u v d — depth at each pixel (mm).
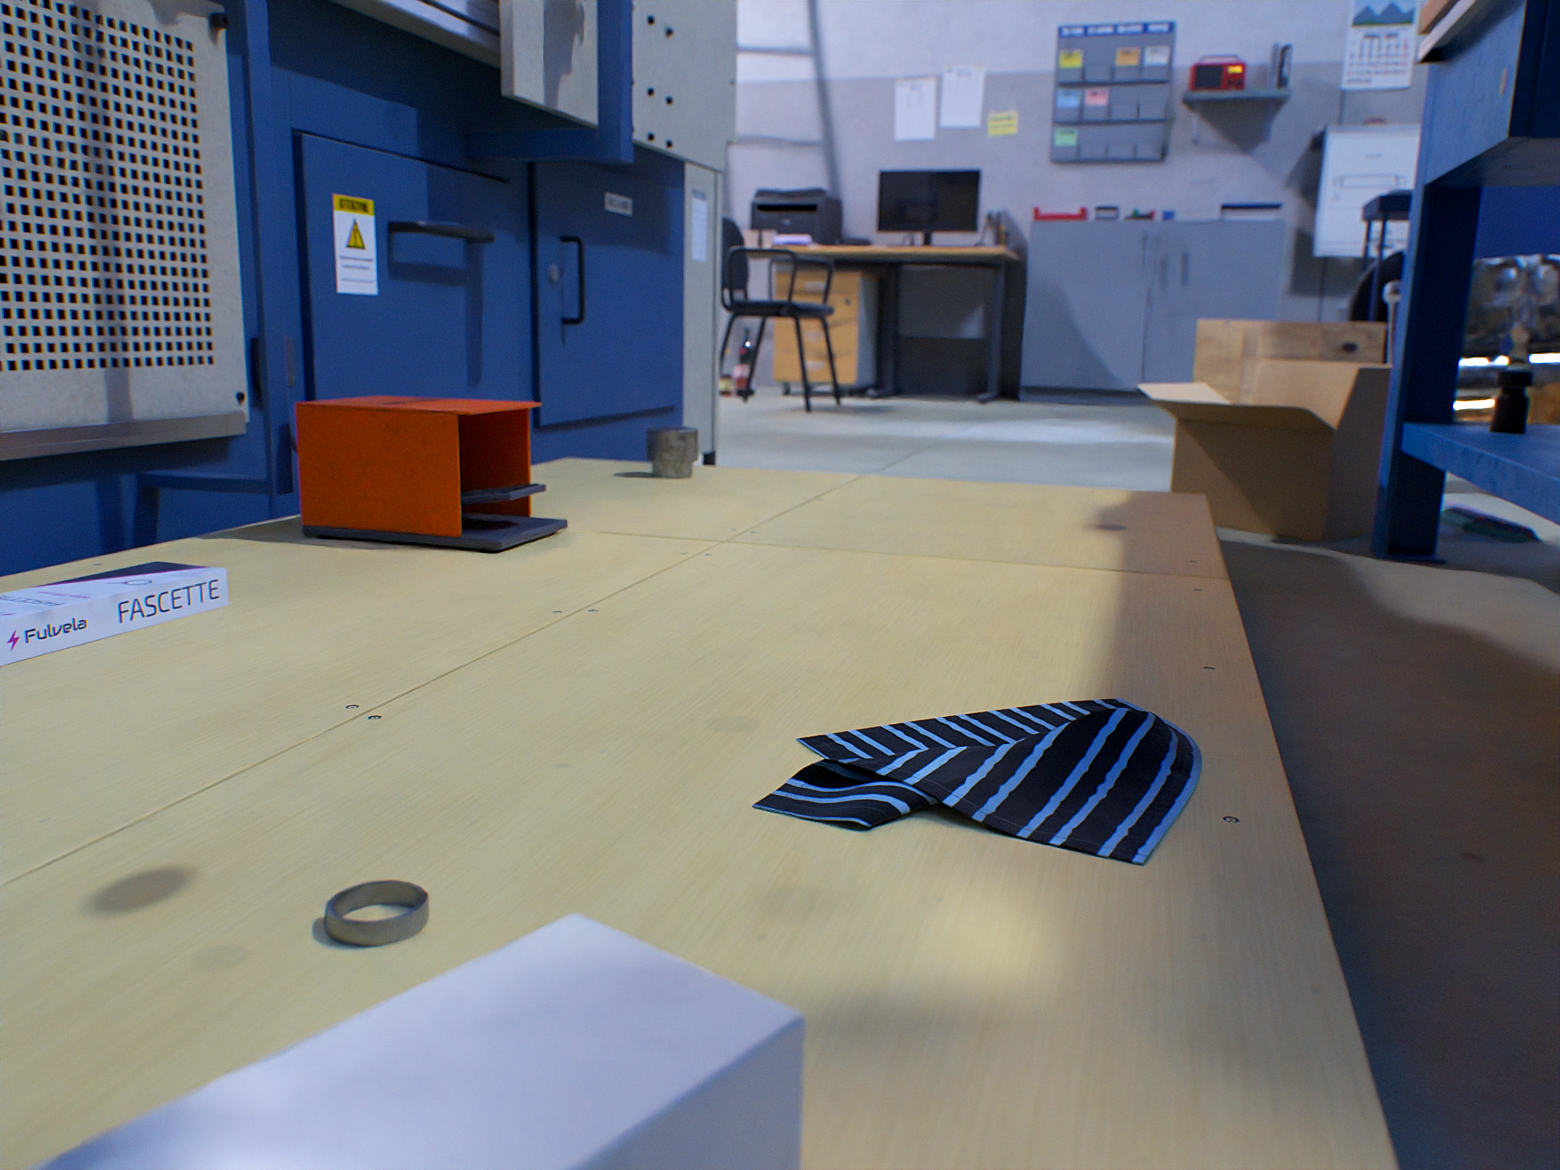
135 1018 407
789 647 895
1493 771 1055
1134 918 493
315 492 1272
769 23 6798
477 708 739
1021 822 581
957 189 6462
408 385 1750
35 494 1191
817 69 6770
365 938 455
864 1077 384
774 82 6849
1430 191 1940
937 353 6868
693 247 2827
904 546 1320
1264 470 2286
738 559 1226
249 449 1469
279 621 937
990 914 493
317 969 440
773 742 691
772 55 6825
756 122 6918
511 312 2012
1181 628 980
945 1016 419
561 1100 274
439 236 1796
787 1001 426
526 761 652
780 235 6526
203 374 1366
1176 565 1247
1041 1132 360
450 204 1816
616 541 1311
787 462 3312
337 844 544
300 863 525
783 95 6848
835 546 1311
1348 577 1897
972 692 794
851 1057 394
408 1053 291
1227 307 6056
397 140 1700
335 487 1264
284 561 1164
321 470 1265
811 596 1066
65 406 1196
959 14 6509
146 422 1284
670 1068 287
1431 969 721
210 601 965
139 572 954
